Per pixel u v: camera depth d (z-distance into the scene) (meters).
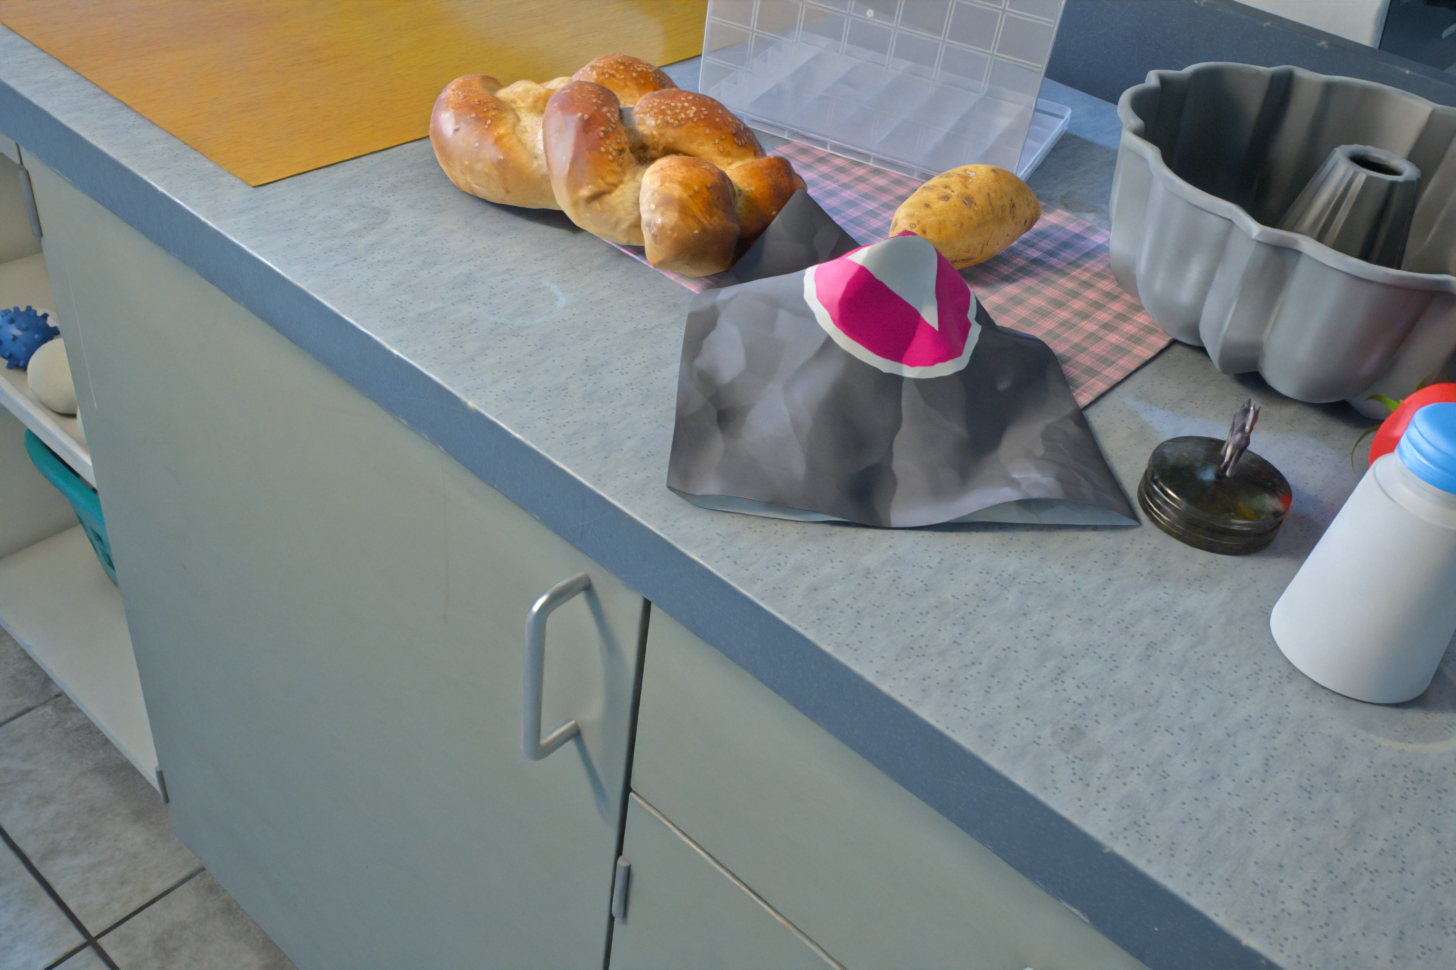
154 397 0.933
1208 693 0.512
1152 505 0.590
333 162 0.763
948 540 0.566
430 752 0.873
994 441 0.619
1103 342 0.706
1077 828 0.456
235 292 0.709
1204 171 0.808
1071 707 0.498
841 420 0.594
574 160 0.682
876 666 0.502
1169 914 0.444
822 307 0.601
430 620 0.796
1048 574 0.556
